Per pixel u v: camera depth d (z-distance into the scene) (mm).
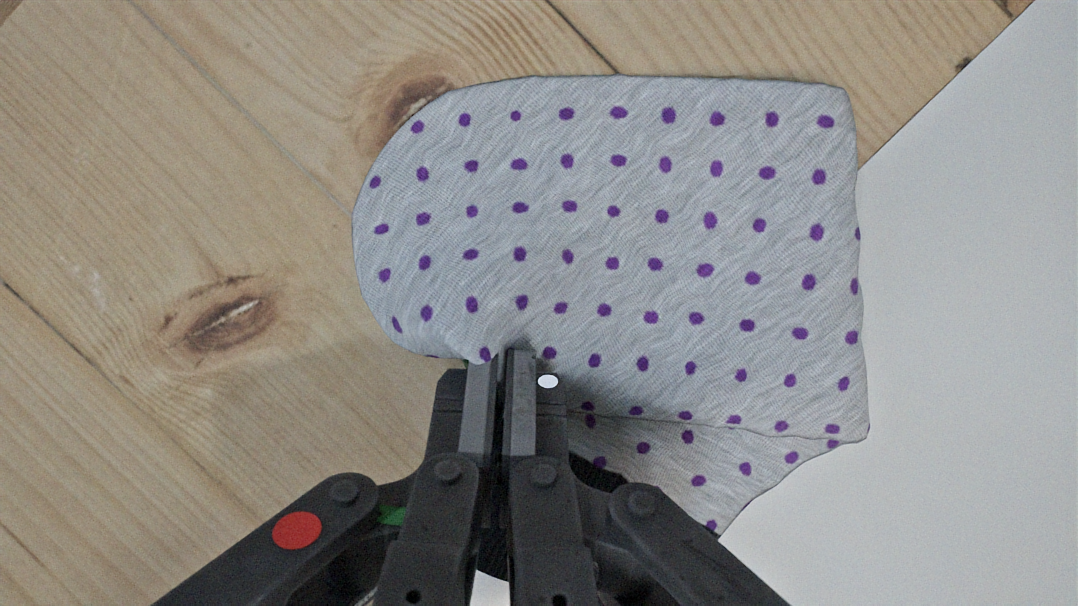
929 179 198
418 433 212
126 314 211
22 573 221
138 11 200
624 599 149
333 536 135
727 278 197
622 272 198
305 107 202
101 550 220
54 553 220
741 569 134
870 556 211
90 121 204
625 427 205
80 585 221
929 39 194
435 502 142
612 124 196
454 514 140
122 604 221
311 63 200
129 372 213
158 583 220
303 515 138
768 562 212
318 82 201
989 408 205
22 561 221
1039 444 205
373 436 212
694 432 206
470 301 182
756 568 212
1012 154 196
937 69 195
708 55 197
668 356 201
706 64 197
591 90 196
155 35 201
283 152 203
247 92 202
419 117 199
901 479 208
